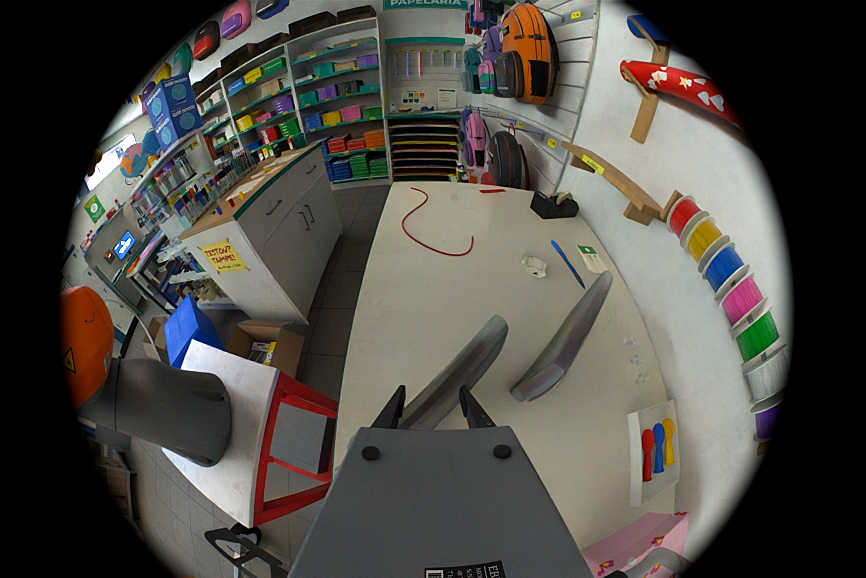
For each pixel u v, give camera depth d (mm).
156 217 658
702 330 163
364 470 51
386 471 52
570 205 461
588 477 183
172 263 1949
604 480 174
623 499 147
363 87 1361
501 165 665
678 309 224
